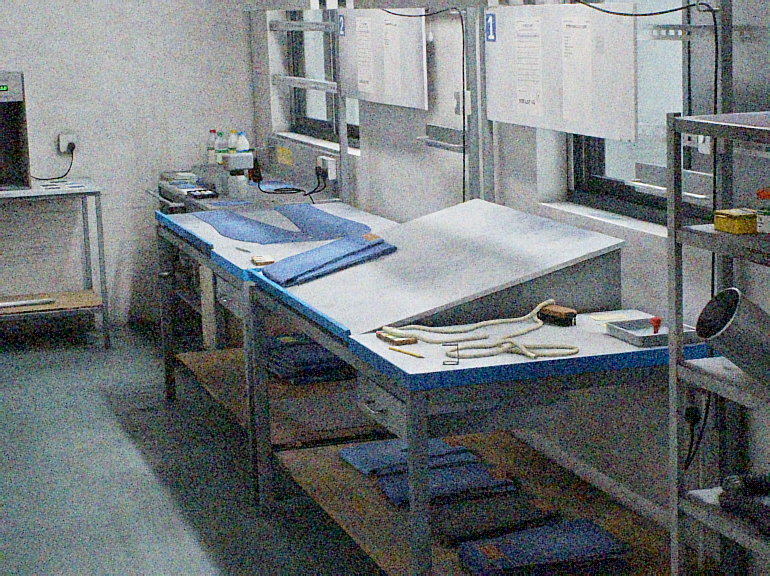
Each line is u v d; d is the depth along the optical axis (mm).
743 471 4354
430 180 6529
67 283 9122
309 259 5476
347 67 7293
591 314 4684
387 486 5180
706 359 3877
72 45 8951
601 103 4862
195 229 6814
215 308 7523
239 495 5965
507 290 4659
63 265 9102
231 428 6909
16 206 8987
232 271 5865
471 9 5825
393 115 6906
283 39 8863
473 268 4887
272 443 5848
